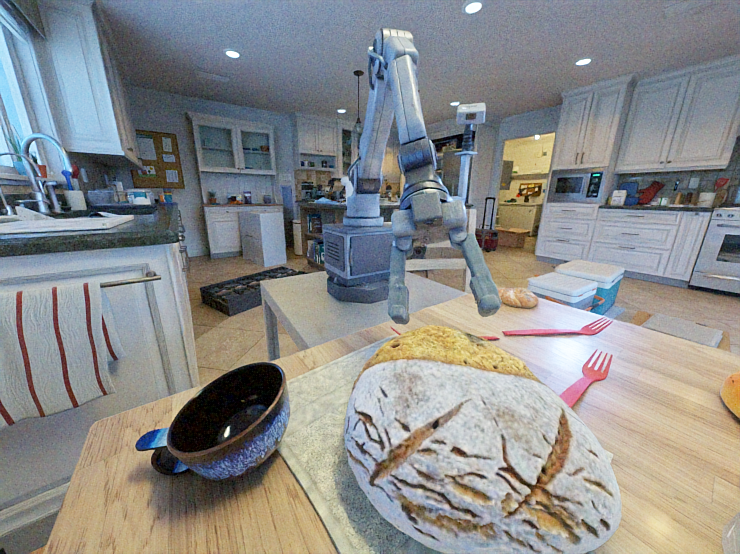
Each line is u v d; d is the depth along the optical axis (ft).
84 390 2.282
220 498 0.731
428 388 0.695
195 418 0.844
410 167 1.180
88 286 2.164
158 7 6.672
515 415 0.644
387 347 0.875
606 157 11.005
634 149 10.931
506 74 10.202
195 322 6.968
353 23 7.241
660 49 8.411
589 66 9.535
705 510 0.711
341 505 0.705
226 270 11.777
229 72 10.190
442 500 0.551
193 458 0.648
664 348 1.473
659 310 7.902
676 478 0.791
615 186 12.146
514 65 9.499
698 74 9.382
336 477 0.775
